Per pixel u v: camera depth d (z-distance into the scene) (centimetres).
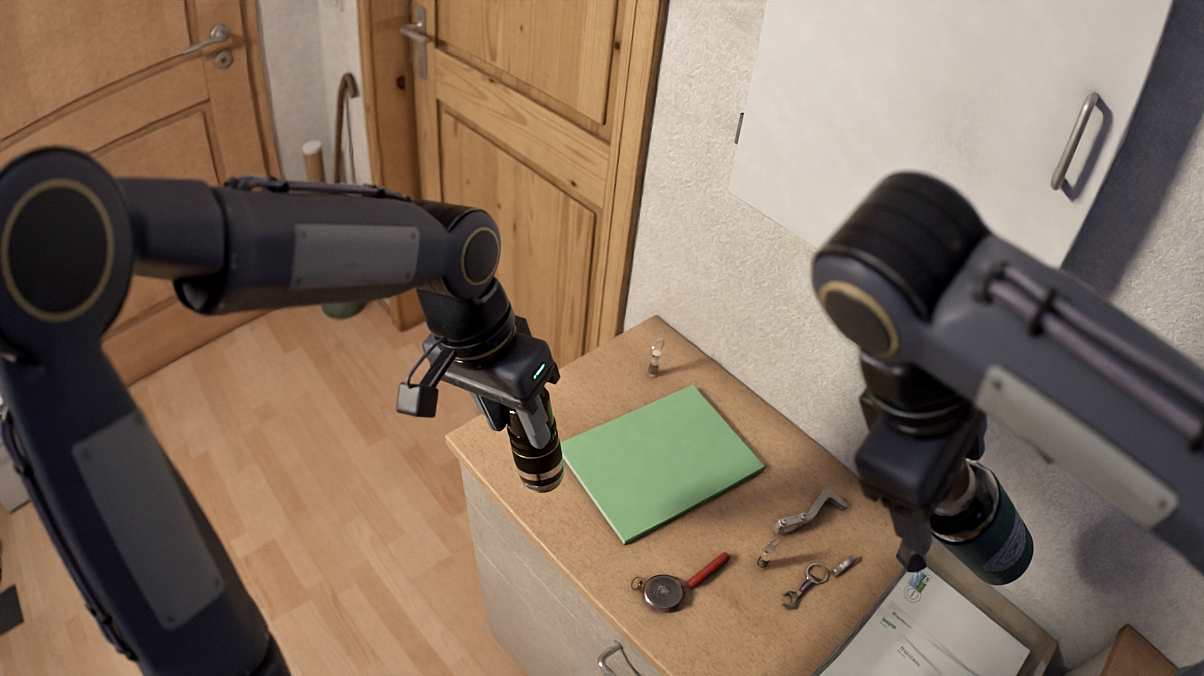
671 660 71.6
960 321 24.7
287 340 212.1
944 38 48.0
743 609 77.0
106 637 24.9
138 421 24.3
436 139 169.9
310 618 146.7
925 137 54.0
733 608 77.0
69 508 21.7
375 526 168.8
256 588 149.3
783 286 89.5
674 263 104.3
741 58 77.3
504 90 137.2
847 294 27.4
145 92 141.8
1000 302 23.5
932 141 53.7
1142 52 34.8
